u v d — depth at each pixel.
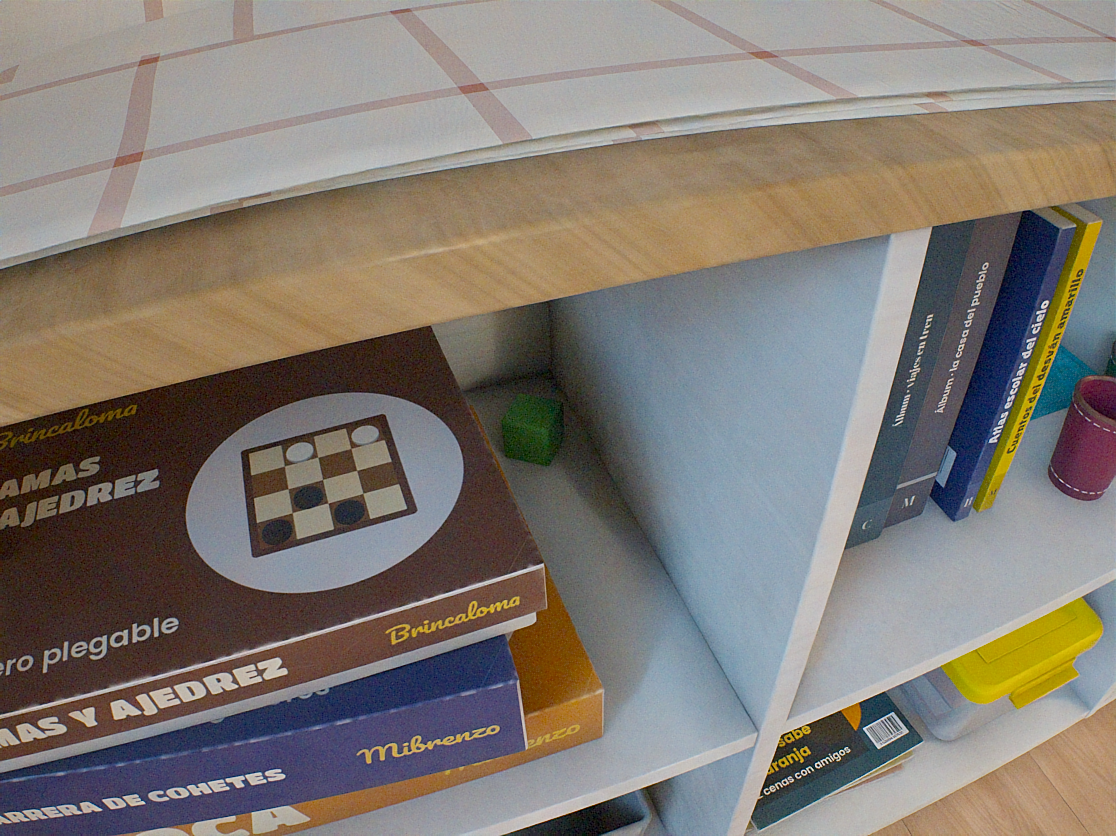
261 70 0.295
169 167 0.227
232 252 0.194
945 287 0.433
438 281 0.199
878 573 0.548
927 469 0.551
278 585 0.338
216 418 0.430
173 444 0.413
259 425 0.424
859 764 0.762
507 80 0.274
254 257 0.191
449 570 0.344
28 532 0.362
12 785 0.308
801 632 0.393
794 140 0.242
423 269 0.195
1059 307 0.468
